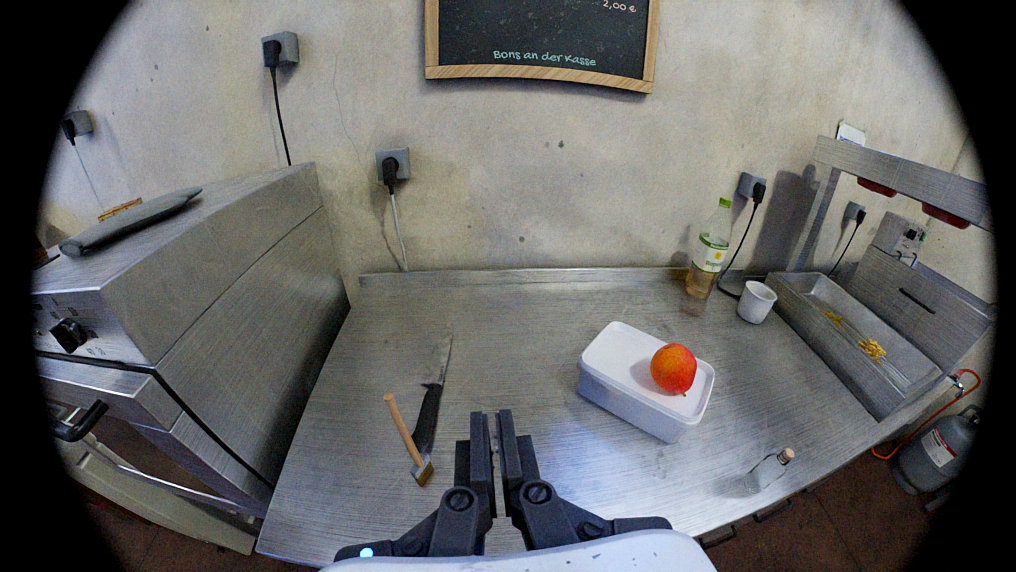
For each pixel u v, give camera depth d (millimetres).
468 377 546
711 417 459
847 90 538
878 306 591
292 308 489
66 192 432
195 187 367
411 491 360
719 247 682
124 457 266
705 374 461
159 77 384
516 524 91
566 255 822
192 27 350
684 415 379
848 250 910
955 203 241
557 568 51
